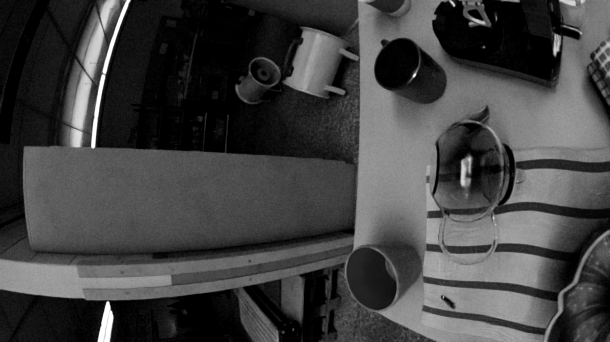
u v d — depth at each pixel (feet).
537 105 0.670
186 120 11.948
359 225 1.551
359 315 4.599
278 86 7.942
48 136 7.948
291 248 3.593
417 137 1.205
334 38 4.120
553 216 0.615
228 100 13.326
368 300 1.109
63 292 1.559
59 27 5.817
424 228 1.156
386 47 0.999
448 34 0.850
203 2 11.511
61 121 8.585
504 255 0.787
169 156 2.821
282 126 7.580
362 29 1.516
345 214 4.789
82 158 2.069
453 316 0.944
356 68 4.859
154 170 2.705
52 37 5.649
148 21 9.708
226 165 3.321
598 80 0.356
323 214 4.443
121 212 2.432
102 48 14.455
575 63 0.474
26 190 1.489
